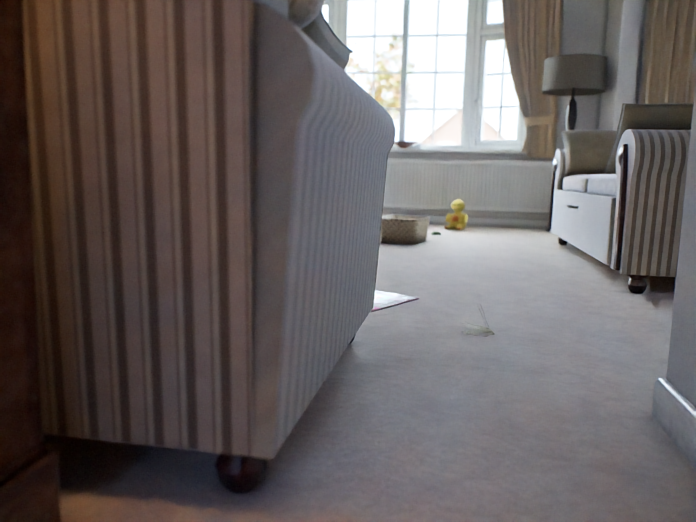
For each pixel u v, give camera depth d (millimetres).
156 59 678
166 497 798
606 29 5025
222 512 766
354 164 1077
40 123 718
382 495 816
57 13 690
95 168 715
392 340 1585
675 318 1063
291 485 836
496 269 2865
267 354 724
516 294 2258
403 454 938
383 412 1102
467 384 1262
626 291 2376
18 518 644
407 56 5669
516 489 840
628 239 2259
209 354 731
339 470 882
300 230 750
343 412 1097
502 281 2535
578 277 2689
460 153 5385
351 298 1218
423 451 950
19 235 653
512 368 1376
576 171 3656
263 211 702
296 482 845
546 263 3112
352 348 1503
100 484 826
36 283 757
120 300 740
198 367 737
